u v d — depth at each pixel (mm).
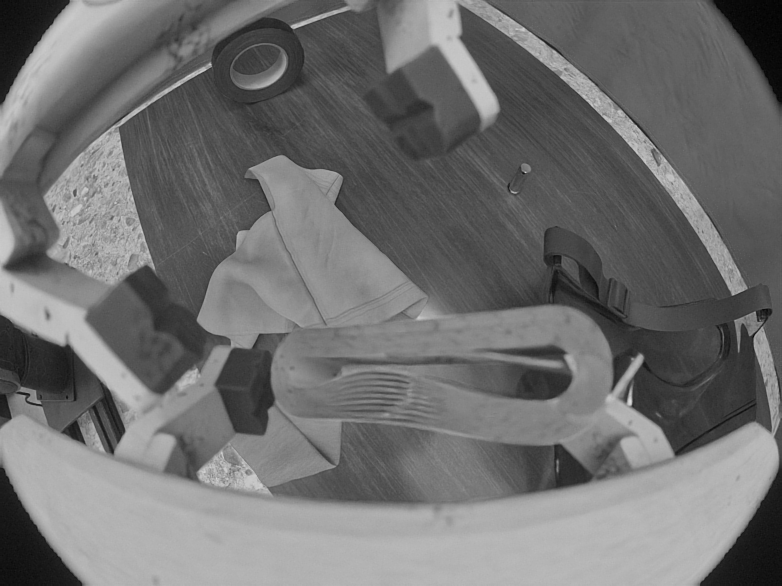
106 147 455
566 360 90
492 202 434
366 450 342
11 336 209
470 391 68
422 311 389
